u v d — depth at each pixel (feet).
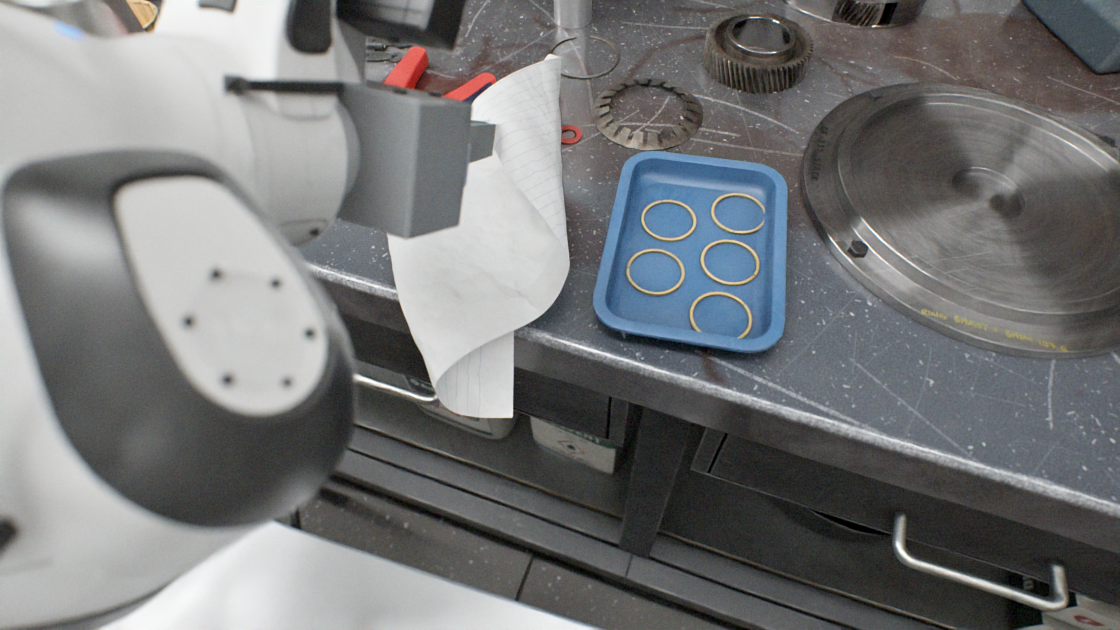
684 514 3.394
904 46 2.085
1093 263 1.495
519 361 1.580
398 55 2.090
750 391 1.367
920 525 1.647
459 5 0.872
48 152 0.518
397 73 1.961
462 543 3.972
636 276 1.538
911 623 3.058
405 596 1.075
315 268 1.594
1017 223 1.573
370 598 1.074
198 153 0.651
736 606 3.128
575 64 2.055
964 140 1.753
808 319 1.470
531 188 1.451
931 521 1.607
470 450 3.629
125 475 0.462
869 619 3.078
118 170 0.512
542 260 1.557
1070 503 1.227
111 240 0.474
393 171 0.930
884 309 1.481
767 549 3.280
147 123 0.604
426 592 1.078
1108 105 1.891
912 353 1.411
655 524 2.773
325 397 0.583
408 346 1.880
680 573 3.224
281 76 0.740
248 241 0.580
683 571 3.289
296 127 0.769
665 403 1.486
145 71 0.633
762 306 1.462
